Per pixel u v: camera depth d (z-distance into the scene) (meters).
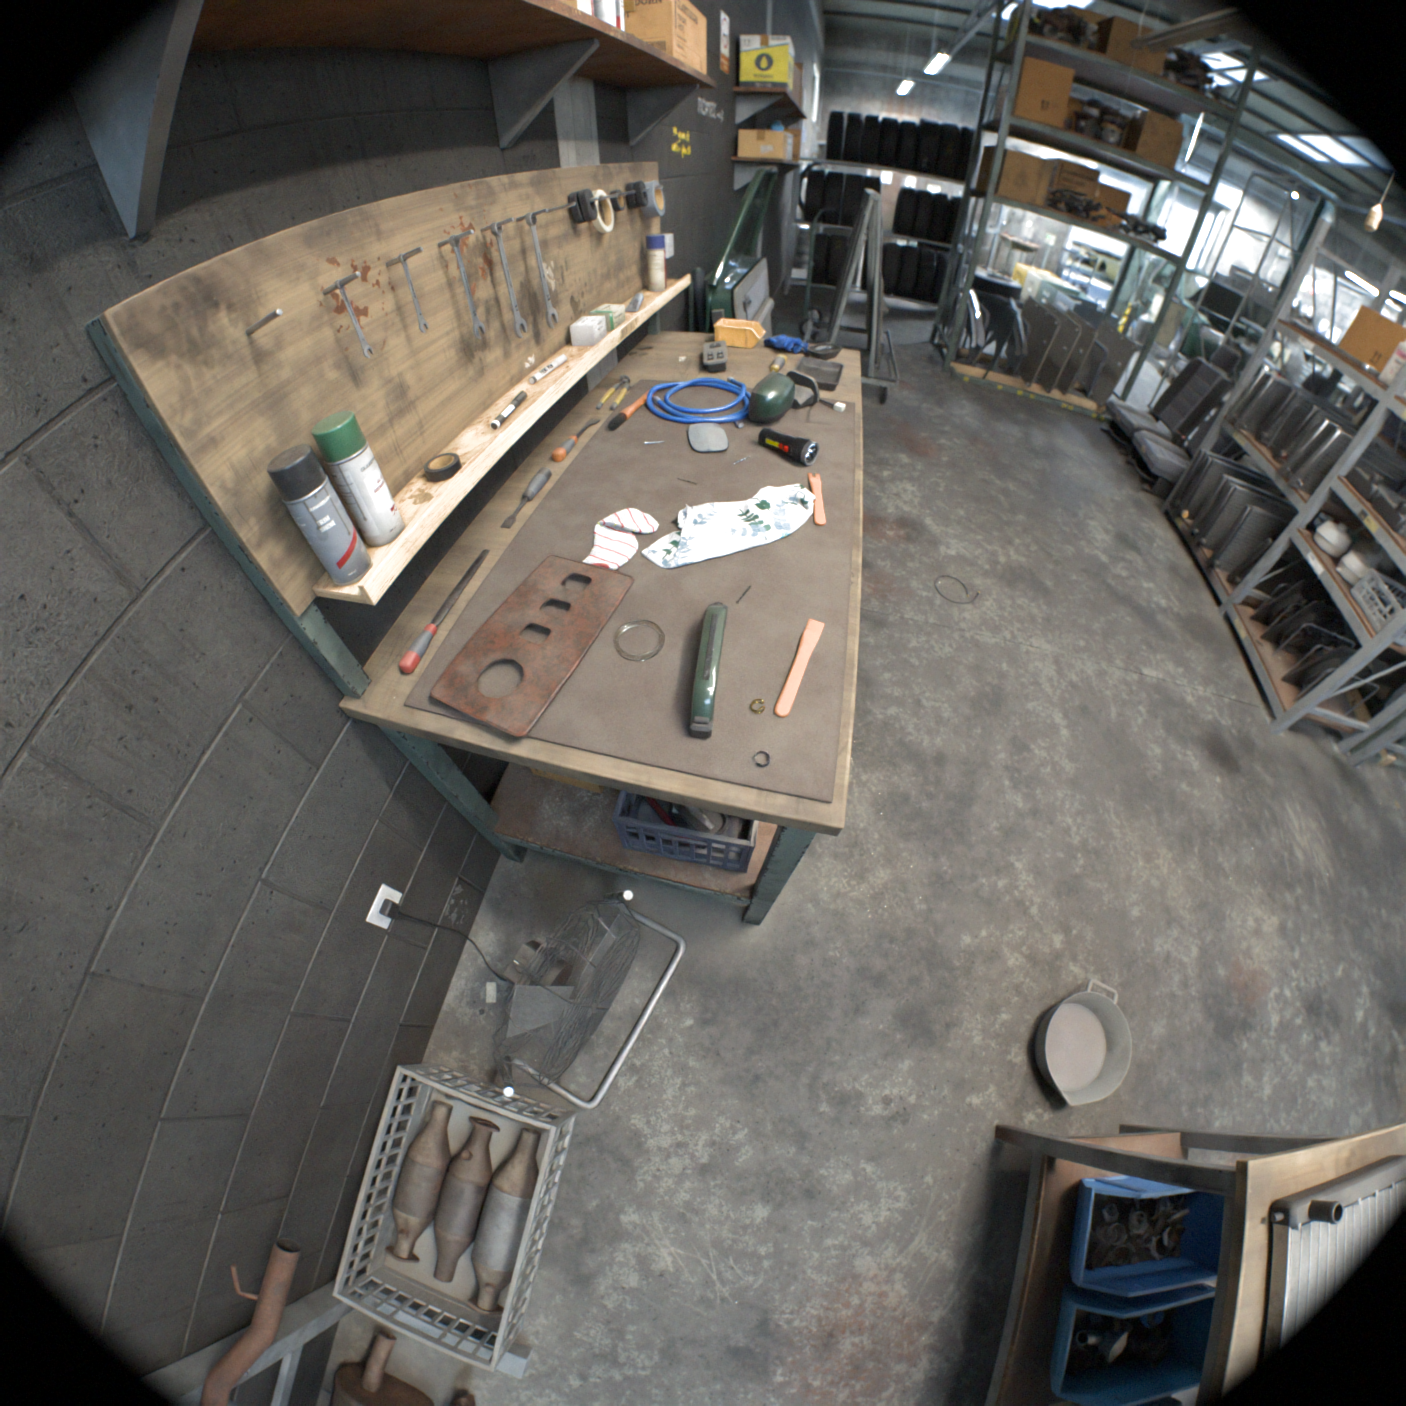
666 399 1.286
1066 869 1.368
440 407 0.745
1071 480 2.716
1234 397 1.841
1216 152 4.319
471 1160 0.892
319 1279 0.624
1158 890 1.292
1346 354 1.083
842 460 1.117
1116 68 1.435
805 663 0.756
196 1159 0.432
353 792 0.808
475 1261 0.739
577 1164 0.973
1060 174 2.388
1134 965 1.169
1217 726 1.645
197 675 0.485
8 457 0.222
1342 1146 0.295
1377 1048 0.792
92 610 0.340
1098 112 1.747
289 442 0.493
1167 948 1.181
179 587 0.440
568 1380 0.637
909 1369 0.625
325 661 0.666
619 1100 1.070
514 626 0.792
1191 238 2.065
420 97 0.472
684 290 1.988
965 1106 1.016
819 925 1.325
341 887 0.795
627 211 1.144
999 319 3.371
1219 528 2.072
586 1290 0.785
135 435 0.339
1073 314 3.243
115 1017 0.362
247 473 0.450
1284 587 1.862
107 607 0.356
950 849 1.433
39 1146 0.222
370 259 0.500
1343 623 1.435
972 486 2.585
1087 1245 0.560
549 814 1.254
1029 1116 0.976
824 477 1.070
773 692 0.737
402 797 0.953
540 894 1.382
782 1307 0.758
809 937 1.307
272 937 0.635
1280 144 3.194
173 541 0.419
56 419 0.255
